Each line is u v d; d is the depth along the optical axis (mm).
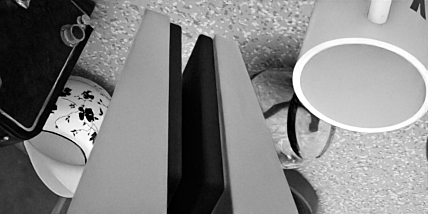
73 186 584
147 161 58
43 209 736
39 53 428
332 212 679
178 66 76
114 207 51
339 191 640
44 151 587
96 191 52
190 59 86
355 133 552
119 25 498
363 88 404
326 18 345
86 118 537
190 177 68
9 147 703
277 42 476
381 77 406
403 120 375
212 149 66
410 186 604
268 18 457
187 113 79
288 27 461
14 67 410
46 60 431
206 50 82
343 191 638
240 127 70
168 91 69
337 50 411
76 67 557
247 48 489
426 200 619
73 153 605
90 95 545
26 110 413
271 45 480
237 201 59
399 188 611
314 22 355
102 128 59
